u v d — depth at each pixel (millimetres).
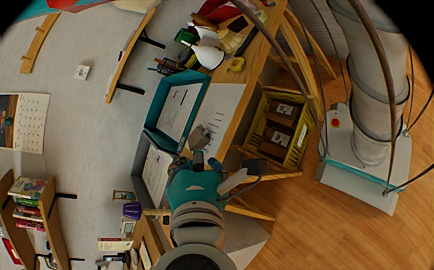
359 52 74
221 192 181
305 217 759
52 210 536
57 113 456
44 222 429
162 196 547
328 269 571
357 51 76
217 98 368
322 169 613
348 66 138
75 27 268
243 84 299
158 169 604
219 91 364
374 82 92
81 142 593
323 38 452
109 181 768
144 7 334
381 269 298
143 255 616
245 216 1046
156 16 438
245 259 829
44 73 310
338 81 579
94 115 573
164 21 473
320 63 519
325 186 685
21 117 323
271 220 873
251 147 1062
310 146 773
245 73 297
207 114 393
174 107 564
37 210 448
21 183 390
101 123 610
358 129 235
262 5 238
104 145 668
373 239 401
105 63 473
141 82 612
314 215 716
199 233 128
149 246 575
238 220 956
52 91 388
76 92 468
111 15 329
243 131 1068
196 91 444
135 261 712
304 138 739
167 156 547
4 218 275
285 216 863
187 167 264
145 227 627
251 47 282
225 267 98
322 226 666
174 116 549
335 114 471
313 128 756
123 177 804
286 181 889
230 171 1198
